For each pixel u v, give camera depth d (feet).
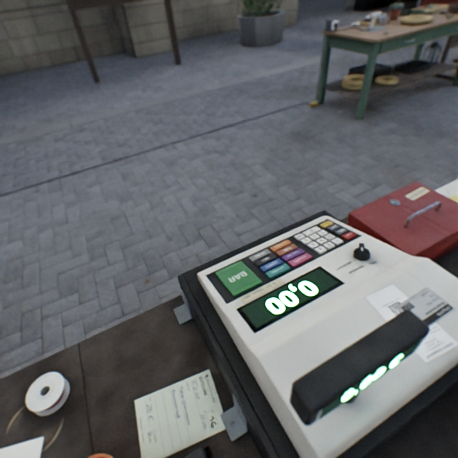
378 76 12.020
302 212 7.427
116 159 10.461
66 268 6.708
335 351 1.310
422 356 1.259
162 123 12.533
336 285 1.646
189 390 1.840
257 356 1.333
